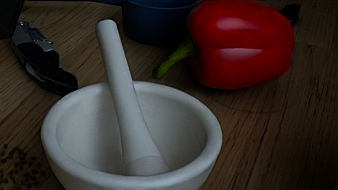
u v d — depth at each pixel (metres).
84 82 0.427
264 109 0.414
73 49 0.473
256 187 0.336
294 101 0.427
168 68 0.415
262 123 0.397
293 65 0.478
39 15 0.528
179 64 0.463
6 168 0.333
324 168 0.357
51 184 0.324
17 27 0.473
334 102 0.430
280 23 0.404
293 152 0.370
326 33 0.545
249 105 0.417
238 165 0.354
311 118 0.408
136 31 0.486
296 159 0.363
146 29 0.479
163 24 0.475
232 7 0.390
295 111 0.414
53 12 0.536
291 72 0.467
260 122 0.398
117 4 0.495
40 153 0.348
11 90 0.409
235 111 0.408
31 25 0.508
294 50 0.504
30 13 0.531
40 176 0.329
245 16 0.389
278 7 0.592
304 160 0.363
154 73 0.418
